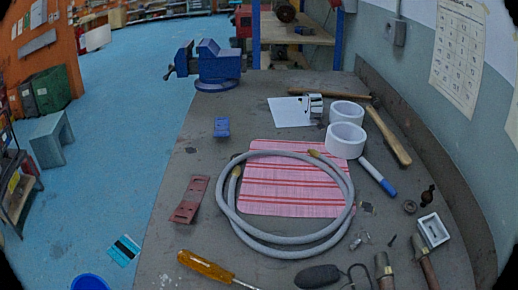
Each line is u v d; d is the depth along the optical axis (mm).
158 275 364
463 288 263
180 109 2664
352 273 367
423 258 343
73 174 1795
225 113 797
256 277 374
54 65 2725
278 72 1074
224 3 8057
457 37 417
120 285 1077
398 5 653
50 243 1173
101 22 8182
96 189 1681
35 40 2375
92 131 2348
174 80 3329
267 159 617
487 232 280
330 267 365
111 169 1879
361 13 1002
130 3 7884
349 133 668
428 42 556
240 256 408
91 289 883
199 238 436
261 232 429
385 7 772
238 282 354
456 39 424
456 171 435
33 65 2647
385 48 833
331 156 622
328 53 1605
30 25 2237
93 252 1224
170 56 4269
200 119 770
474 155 399
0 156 1078
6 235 978
